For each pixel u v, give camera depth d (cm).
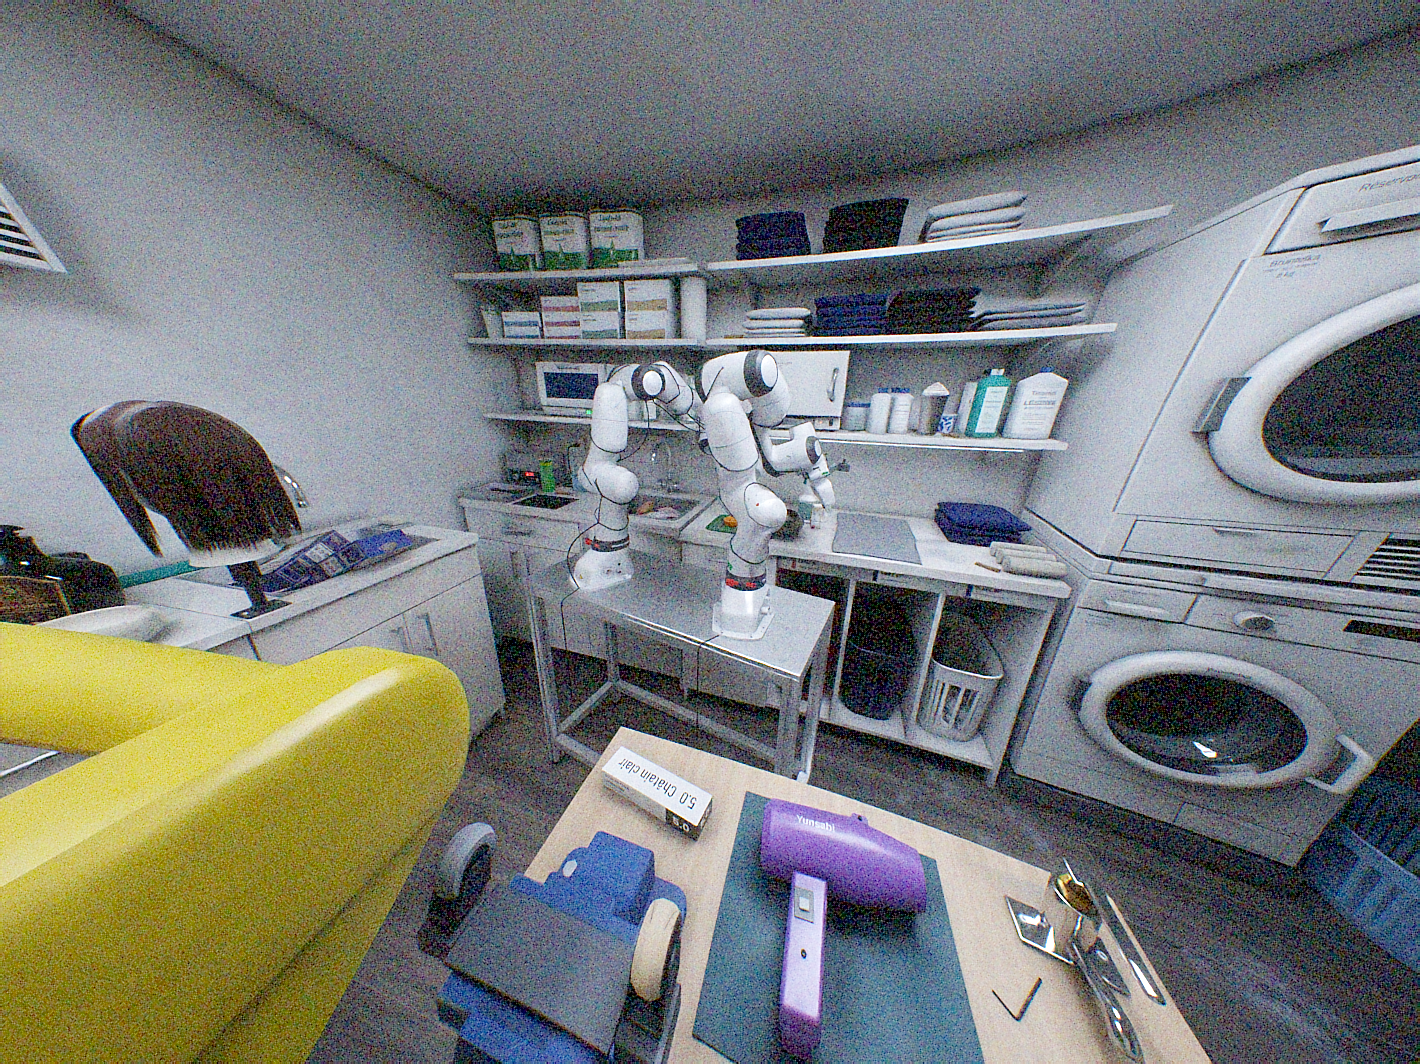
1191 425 109.7
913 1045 42.8
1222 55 119.1
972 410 150.7
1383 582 111.7
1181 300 113.2
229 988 23.5
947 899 52.8
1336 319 97.6
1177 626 125.2
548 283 184.9
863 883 48.2
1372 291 97.5
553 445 238.8
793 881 48.4
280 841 23.8
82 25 115.3
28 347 108.9
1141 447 115.0
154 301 121.1
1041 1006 46.2
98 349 115.2
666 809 58.2
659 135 133.2
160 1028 21.8
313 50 117.2
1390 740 122.0
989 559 145.4
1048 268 146.0
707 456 211.0
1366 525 108.8
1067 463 146.3
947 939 49.4
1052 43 106.5
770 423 113.3
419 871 133.7
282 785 23.3
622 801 62.1
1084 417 141.3
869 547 152.1
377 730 27.2
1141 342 122.9
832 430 162.7
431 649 141.5
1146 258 129.4
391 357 170.0
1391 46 125.4
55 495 112.8
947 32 100.3
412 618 136.2
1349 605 114.4
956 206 128.8
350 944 30.2
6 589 93.4
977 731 173.4
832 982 45.7
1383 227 94.6
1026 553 137.8
